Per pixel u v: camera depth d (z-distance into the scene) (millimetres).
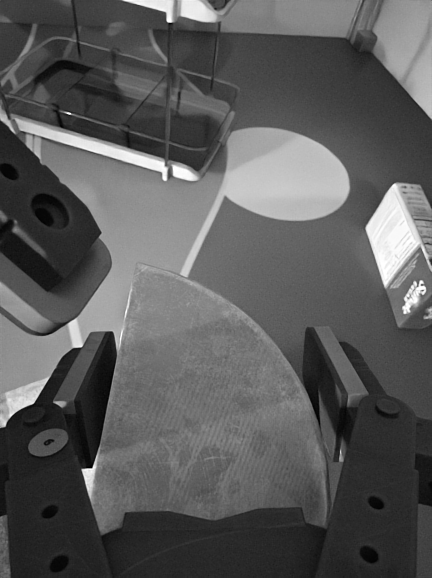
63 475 69
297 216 608
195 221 575
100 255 77
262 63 894
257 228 582
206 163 637
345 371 106
